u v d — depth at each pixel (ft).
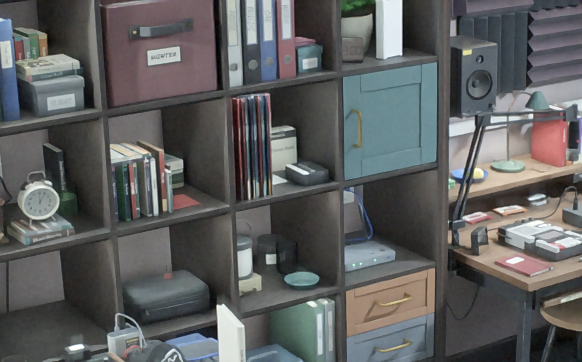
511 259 13.238
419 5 12.569
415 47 12.773
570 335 16.755
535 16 14.730
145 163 11.354
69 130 11.504
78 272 12.082
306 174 12.203
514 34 14.735
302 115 12.604
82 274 12.004
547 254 13.279
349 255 13.227
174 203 11.834
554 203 14.985
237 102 11.544
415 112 12.574
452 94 13.739
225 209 11.729
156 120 12.702
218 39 11.264
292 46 11.678
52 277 12.603
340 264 12.611
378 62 12.284
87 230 11.224
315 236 12.890
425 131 12.687
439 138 12.789
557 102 15.465
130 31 10.741
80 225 11.353
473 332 15.848
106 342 11.601
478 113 13.408
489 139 15.060
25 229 10.956
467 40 13.859
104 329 11.835
